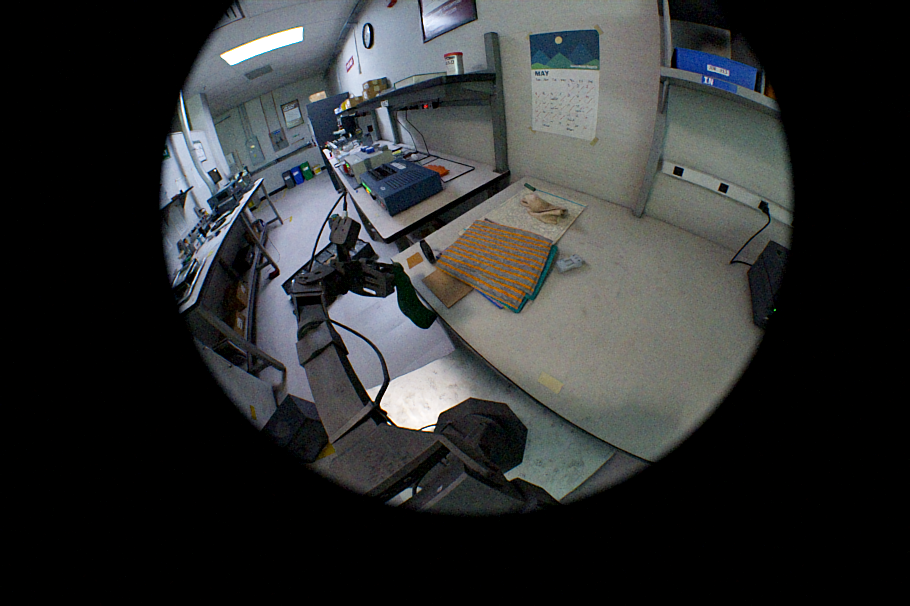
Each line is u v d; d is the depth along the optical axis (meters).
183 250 0.546
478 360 0.438
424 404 0.338
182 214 0.700
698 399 0.133
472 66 0.969
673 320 0.309
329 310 1.342
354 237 0.296
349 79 2.643
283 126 3.835
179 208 0.664
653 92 0.469
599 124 0.675
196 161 0.908
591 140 0.729
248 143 3.156
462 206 1.707
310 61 2.737
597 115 0.663
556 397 0.258
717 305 0.277
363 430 0.066
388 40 1.395
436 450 0.057
